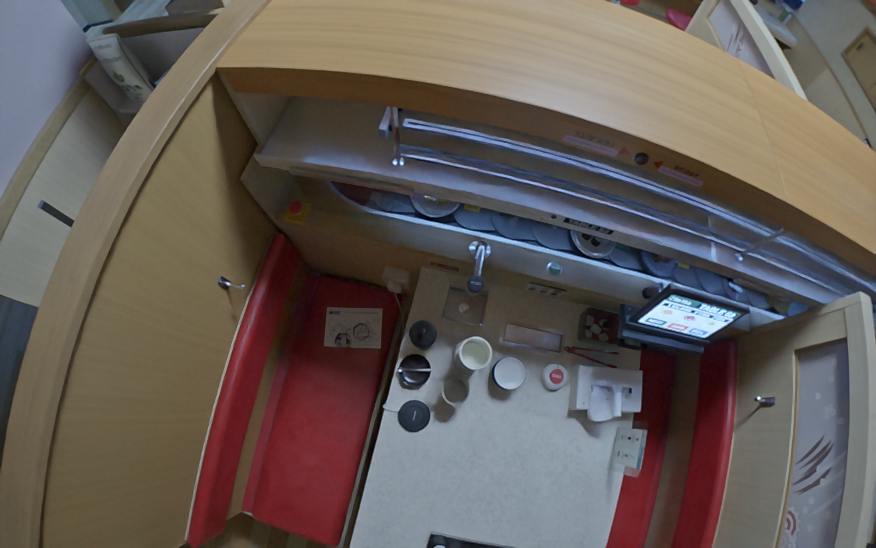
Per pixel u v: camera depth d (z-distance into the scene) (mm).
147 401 600
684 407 1136
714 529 728
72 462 397
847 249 506
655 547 975
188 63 555
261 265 997
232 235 828
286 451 1133
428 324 918
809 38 1654
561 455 891
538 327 1006
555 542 809
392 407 934
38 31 478
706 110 553
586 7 648
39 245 670
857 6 1080
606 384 903
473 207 1012
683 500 898
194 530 735
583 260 958
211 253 757
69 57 603
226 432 856
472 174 783
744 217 774
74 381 410
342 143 810
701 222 762
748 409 807
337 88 591
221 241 787
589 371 917
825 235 510
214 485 807
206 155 651
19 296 622
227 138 703
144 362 584
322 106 851
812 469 517
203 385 808
